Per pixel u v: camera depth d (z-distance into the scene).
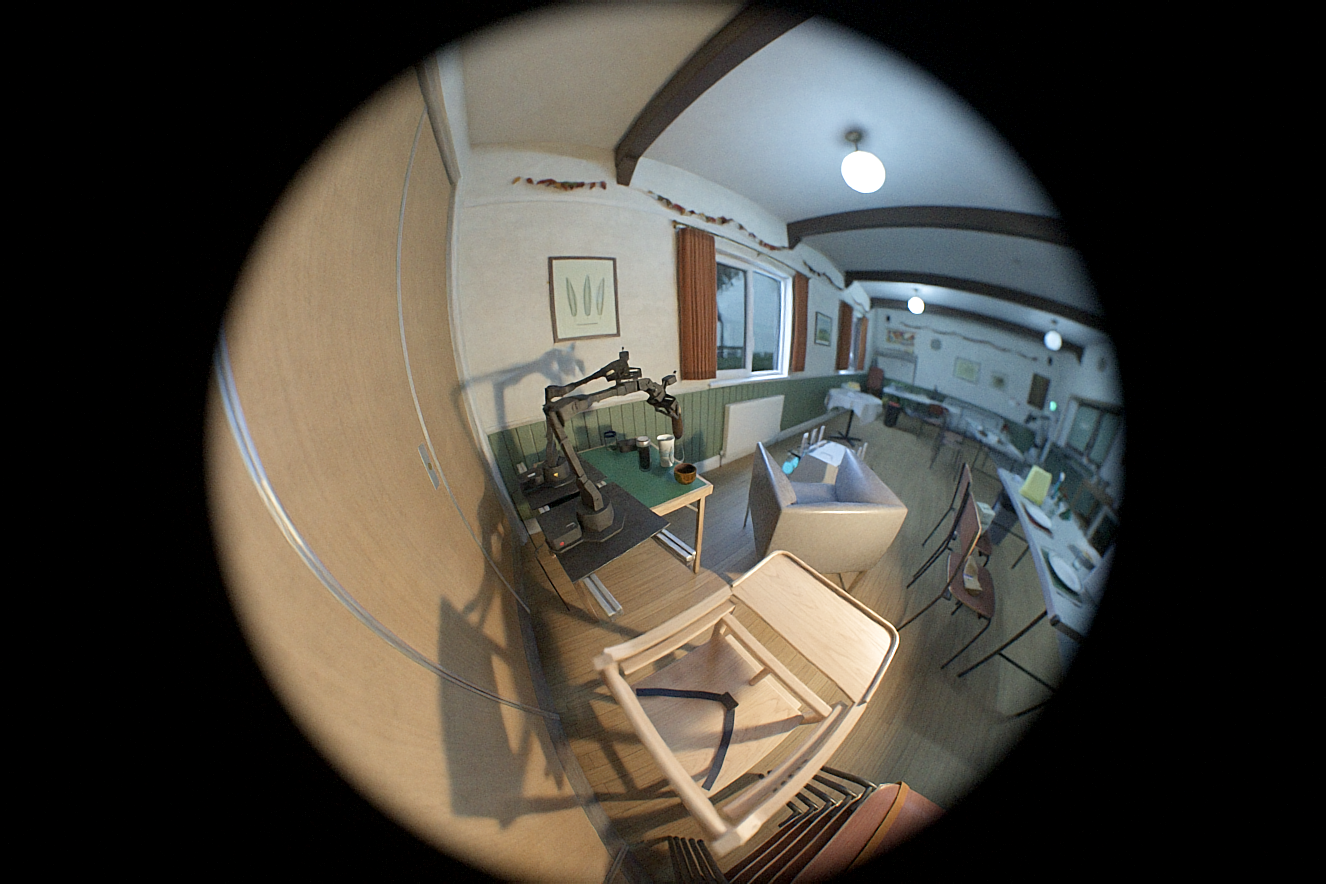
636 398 1.777
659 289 1.556
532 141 0.586
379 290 0.260
